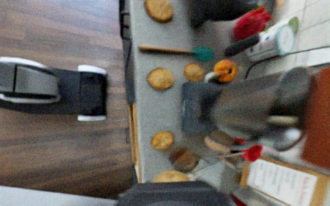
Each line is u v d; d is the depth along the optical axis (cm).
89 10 87.6
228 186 53.7
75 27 85.4
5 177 81.0
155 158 33.0
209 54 34.8
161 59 29.2
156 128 31.6
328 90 10.0
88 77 74.1
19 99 34.5
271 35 36.0
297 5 41.4
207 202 8.5
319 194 38.1
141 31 26.0
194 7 31.1
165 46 29.1
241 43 32.6
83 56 90.2
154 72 28.1
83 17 86.6
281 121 20.2
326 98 10.1
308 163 11.5
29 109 69.6
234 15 25.3
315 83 10.8
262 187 49.2
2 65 28.2
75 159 98.6
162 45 28.7
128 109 93.1
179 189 10.9
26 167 85.2
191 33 31.9
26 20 74.2
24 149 83.2
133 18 24.9
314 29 38.4
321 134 10.6
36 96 37.3
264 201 57.2
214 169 43.7
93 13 88.9
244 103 17.9
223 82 38.3
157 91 30.0
